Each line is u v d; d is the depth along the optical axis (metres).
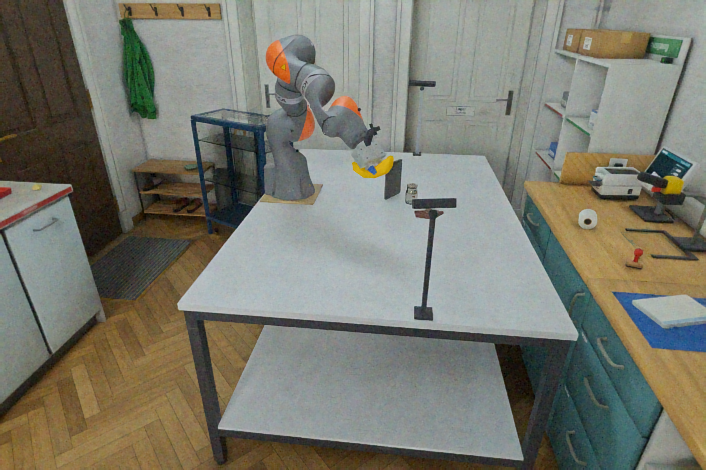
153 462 1.880
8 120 2.649
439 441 1.711
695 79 2.049
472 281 1.618
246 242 1.880
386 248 1.840
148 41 3.618
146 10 3.492
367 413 1.828
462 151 4.066
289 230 1.985
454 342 2.224
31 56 2.793
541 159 3.146
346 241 1.894
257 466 1.866
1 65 2.582
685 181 1.798
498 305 1.487
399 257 1.773
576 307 1.672
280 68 1.774
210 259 3.415
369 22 3.336
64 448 1.937
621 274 1.554
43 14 2.853
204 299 1.507
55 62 2.973
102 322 2.719
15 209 2.027
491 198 2.341
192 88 3.749
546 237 2.060
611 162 2.285
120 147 3.700
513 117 3.873
